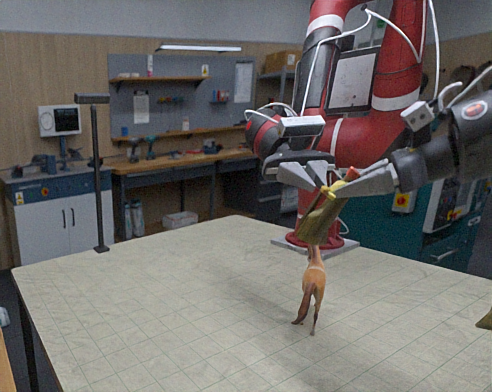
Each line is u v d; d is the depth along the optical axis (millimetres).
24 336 1377
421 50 832
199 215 4295
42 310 996
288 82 4759
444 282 963
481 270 2896
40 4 3116
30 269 1311
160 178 3427
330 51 845
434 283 963
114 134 3743
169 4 3682
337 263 1140
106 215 3250
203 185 4513
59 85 3365
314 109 850
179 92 3988
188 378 683
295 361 705
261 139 782
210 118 4282
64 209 3041
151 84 3800
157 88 3846
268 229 1542
